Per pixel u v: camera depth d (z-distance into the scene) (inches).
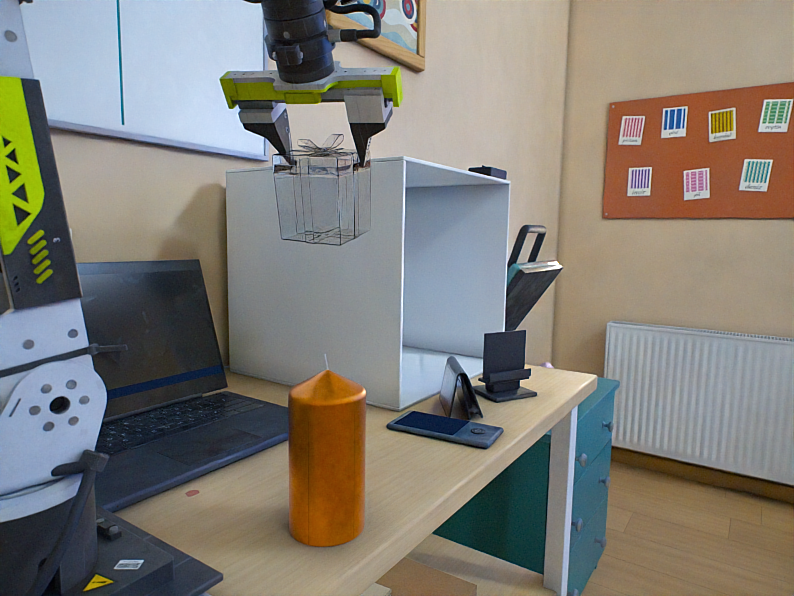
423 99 64.55
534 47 91.95
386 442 27.97
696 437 94.89
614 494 93.83
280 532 19.40
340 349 34.92
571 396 36.90
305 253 35.89
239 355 40.57
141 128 35.67
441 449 27.18
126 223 35.84
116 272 30.65
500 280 44.96
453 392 31.24
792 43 86.69
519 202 92.00
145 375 30.60
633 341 99.31
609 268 105.39
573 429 42.33
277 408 31.47
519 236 53.79
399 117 60.75
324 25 19.82
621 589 68.46
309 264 35.77
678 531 82.32
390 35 57.03
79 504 13.01
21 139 12.36
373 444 27.67
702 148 94.50
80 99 32.41
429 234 48.37
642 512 87.83
